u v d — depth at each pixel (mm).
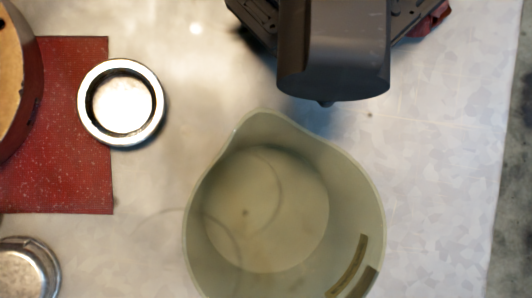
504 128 607
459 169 605
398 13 476
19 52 519
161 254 590
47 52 582
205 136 592
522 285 1532
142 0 588
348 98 405
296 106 597
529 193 1532
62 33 585
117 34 587
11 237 577
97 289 587
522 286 1532
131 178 589
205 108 592
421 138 603
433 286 604
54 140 582
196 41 591
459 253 606
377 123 601
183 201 591
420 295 604
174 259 591
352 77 368
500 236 1529
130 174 589
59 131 582
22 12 583
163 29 590
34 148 581
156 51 589
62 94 582
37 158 581
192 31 591
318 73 364
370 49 348
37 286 552
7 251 550
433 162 604
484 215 607
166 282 591
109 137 552
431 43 603
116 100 580
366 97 402
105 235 588
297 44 368
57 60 582
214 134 593
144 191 589
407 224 603
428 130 603
